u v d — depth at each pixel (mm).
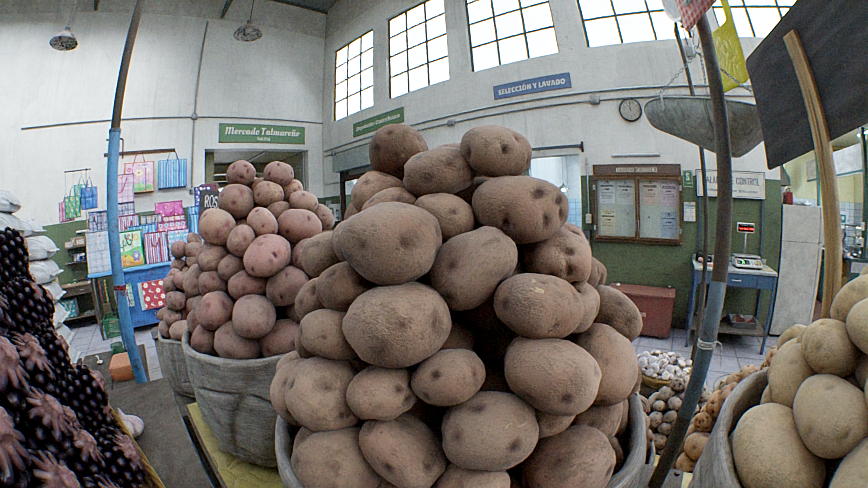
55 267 2007
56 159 3132
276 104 6590
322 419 235
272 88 6447
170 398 383
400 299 227
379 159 354
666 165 3136
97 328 3571
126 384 1007
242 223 664
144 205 4695
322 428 238
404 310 222
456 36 4792
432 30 5195
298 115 7046
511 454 188
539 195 250
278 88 6557
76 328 3412
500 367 282
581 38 3509
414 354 221
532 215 243
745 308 2607
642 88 3132
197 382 539
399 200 296
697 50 2516
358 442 235
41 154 2863
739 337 2606
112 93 3782
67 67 2880
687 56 2616
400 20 5647
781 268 2256
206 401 538
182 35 4590
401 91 5886
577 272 251
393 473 206
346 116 6907
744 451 163
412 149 344
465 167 284
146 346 3220
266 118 6441
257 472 560
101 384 160
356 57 6635
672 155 3079
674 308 3277
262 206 658
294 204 663
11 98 2112
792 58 211
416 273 238
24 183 2661
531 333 215
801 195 3775
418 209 253
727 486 156
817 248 1875
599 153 3715
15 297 106
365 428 231
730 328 2450
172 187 5047
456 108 5040
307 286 333
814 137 207
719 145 405
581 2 3422
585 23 3484
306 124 7235
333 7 6914
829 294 191
